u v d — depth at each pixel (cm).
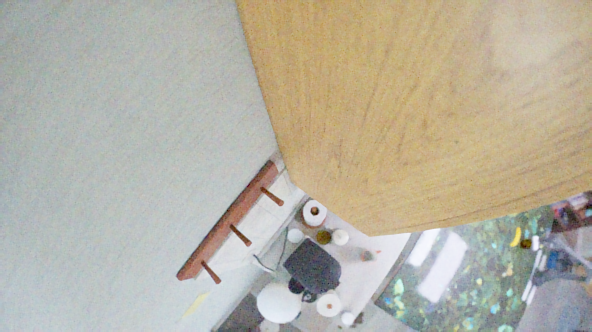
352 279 101.8
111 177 14.3
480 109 9.9
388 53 11.5
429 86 11.4
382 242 108.7
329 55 14.8
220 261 54.0
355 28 11.4
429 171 18.2
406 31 9.5
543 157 8.1
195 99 19.2
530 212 113.0
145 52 11.6
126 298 23.0
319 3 11.2
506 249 104.7
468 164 13.9
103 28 7.6
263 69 22.5
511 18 5.0
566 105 5.2
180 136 20.2
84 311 14.2
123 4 7.7
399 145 18.4
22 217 5.9
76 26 5.8
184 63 15.4
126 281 21.8
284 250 107.6
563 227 143.9
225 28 16.6
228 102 23.9
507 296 91.8
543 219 109.8
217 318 125.1
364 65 13.6
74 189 10.8
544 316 134.5
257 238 76.5
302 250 80.7
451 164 15.3
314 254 80.0
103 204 14.5
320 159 34.7
